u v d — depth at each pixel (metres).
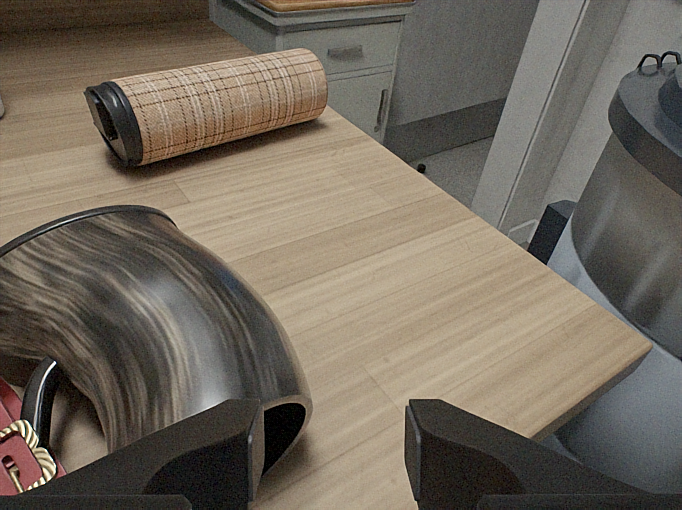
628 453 0.422
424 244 0.403
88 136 0.474
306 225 0.405
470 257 0.397
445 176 2.262
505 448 0.102
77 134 0.474
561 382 0.312
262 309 0.241
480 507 0.066
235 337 0.216
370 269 0.373
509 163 1.646
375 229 0.411
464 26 2.028
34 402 0.225
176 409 0.191
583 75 1.517
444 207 0.447
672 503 0.065
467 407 0.291
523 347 0.331
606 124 1.583
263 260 0.368
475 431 0.111
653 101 0.394
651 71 0.452
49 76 0.563
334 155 0.497
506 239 0.421
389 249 0.394
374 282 0.363
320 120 0.553
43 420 0.222
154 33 0.704
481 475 0.101
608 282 0.402
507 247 0.412
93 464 0.095
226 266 0.260
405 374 0.304
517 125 1.579
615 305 0.400
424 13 1.858
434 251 0.398
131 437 0.191
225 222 0.397
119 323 0.221
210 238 0.380
